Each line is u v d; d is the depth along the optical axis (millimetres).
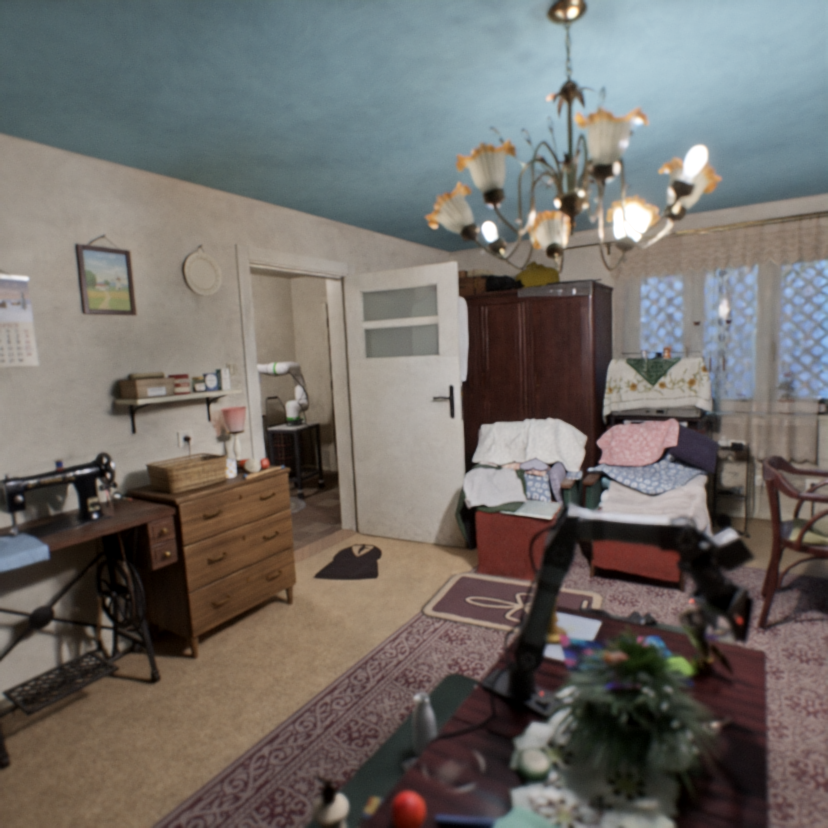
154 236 2699
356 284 3874
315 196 3178
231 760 1849
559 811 890
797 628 2498
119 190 2542
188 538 2422
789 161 2891
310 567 3539
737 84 1983
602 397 4258
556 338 4153
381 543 3928
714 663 1310
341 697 2164
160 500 2434
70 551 2399
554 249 1820
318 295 6271
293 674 2346
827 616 2589
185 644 2634
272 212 3351
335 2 1424
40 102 1872
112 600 2354
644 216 1717
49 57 1601
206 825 1581
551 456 3582
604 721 1006
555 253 1829
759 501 4034
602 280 4499
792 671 2178
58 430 2346
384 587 3186
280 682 2292
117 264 2538
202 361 2957
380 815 921
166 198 2748
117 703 2188
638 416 3925
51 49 1561
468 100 2034
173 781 1763
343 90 1911
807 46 1730
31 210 2232
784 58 1803
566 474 3629
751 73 1902
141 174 2622
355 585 3232
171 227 2777
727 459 4149
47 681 2316
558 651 1398
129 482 2624
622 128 1204
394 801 903
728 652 1352
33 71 1671
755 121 2334
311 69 1758
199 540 2473
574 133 2398
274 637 2667
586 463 4147
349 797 1173
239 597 2673
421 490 3843
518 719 1148
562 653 1388
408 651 2479
